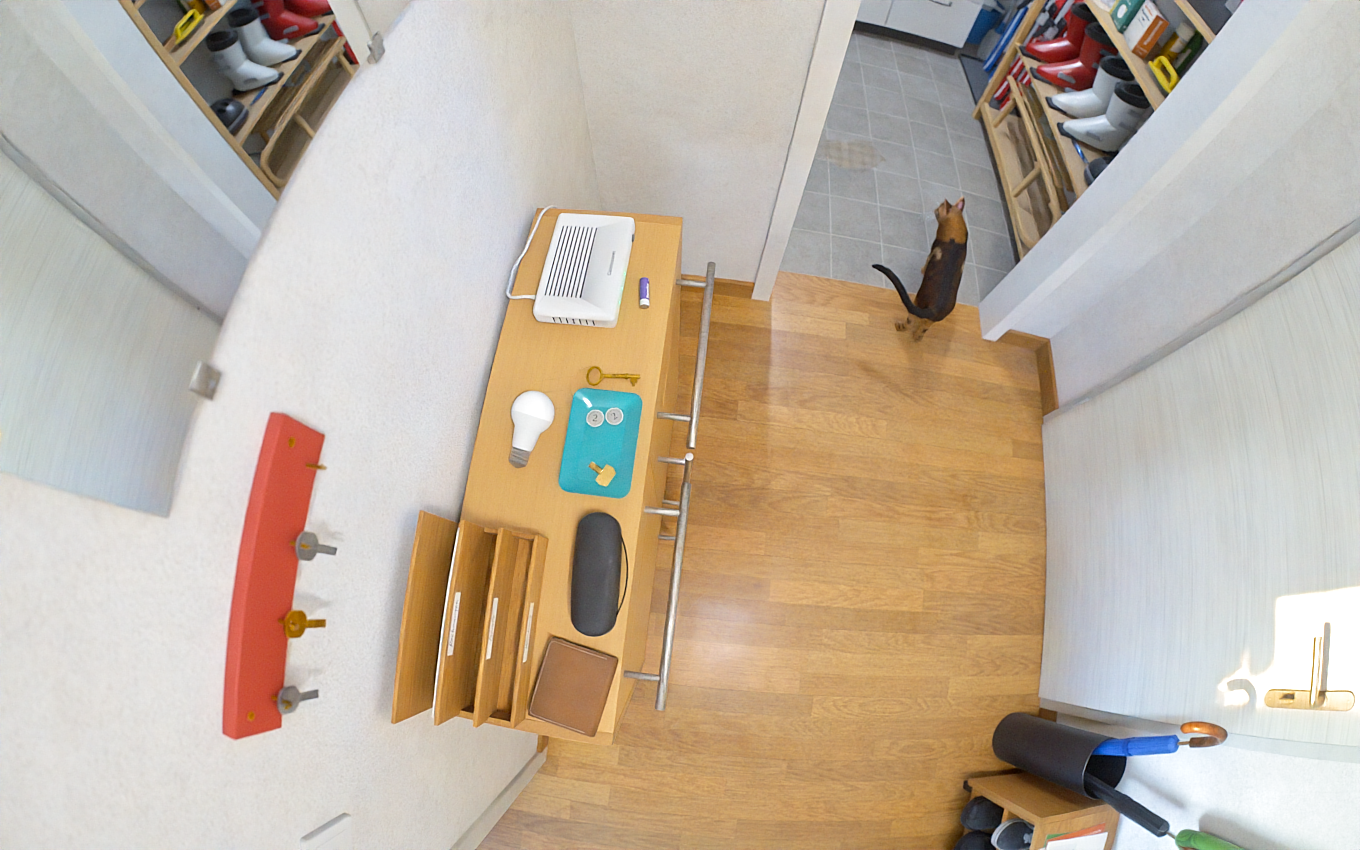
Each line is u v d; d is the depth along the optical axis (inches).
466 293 26.16
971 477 63.71
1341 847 10.36
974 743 54.99
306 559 14.05
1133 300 47.83
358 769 18.11
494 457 28.60
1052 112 57.79
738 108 39.90
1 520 4.50
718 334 67.92
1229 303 33.06
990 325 66.64
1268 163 24.91
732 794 53.73
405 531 22.69
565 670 25.18
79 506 6.59
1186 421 38.60
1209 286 35.60
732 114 40.65
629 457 28.23
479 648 25.67
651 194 52.26
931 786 53.69
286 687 12.79
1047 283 53.60
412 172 18.51
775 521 61.96
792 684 57.16
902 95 82.27
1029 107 66.03
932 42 85.99
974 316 69.85
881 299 69.96
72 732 5.53
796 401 65.79
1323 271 20.68
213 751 10.14
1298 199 22.39
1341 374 19.89
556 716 24.56
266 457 12.73
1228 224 31.81
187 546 10.02
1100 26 47.92
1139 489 45.00
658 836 52.22
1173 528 39.16
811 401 65.84
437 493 25.85
